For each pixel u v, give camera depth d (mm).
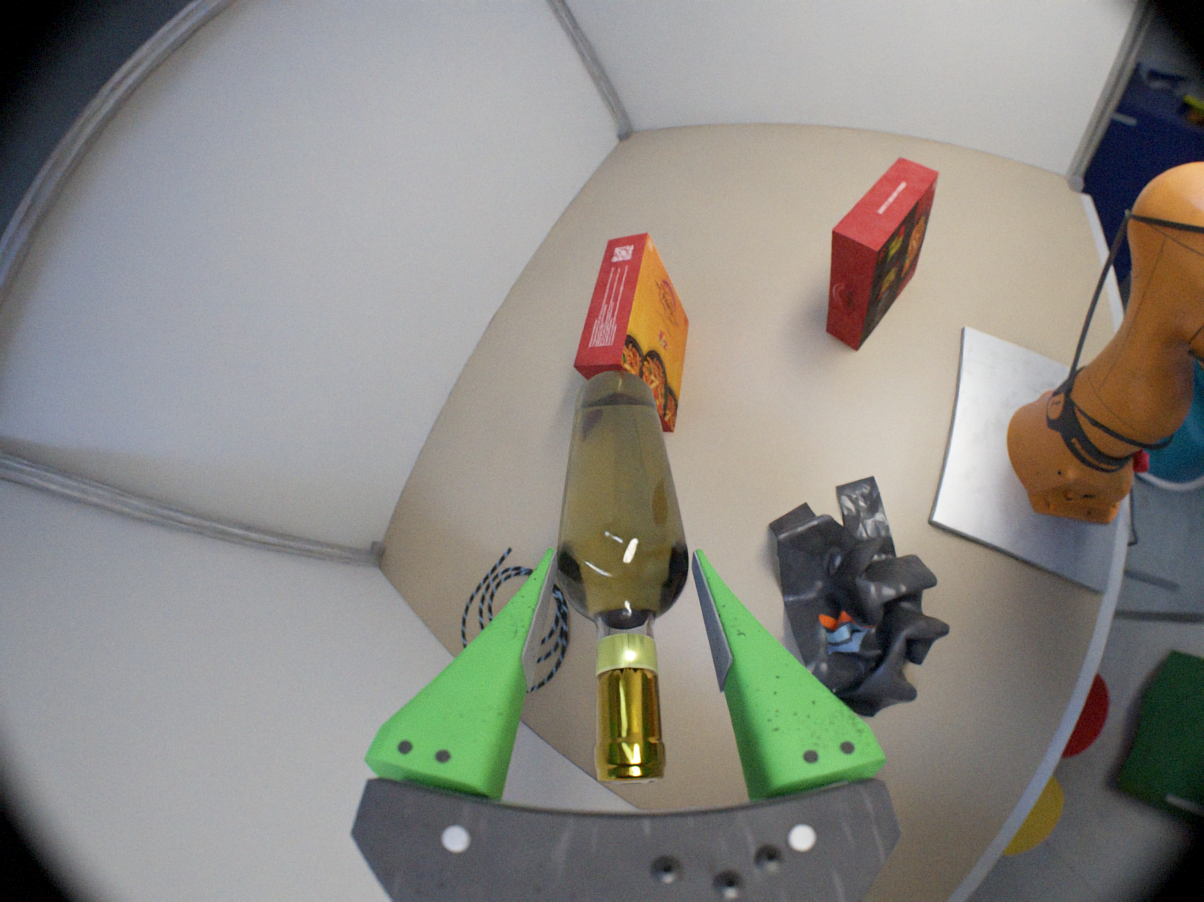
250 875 97
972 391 385
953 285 443
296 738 258
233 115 270
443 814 53
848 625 362
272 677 312
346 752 286
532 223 872
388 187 554
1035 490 297
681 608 497
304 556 627
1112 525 228
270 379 511
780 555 426
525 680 119
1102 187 372
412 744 75
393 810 51
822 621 374
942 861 199
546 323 796
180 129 216
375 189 536
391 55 409
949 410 409
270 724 249
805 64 531
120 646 165
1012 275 391
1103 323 286
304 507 631
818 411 500
